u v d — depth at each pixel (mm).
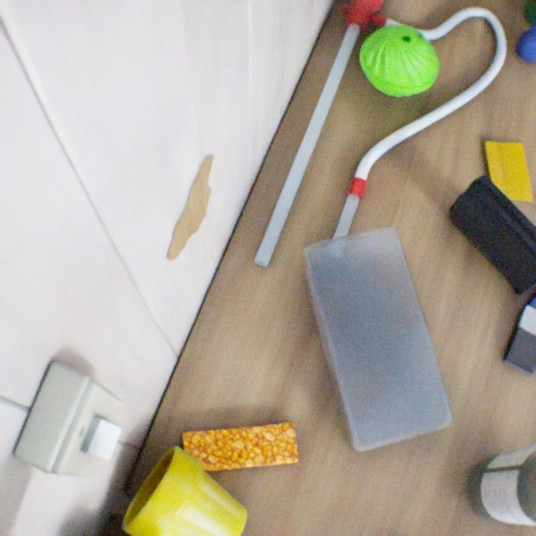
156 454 659
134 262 426
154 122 366
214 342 703
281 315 714
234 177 652
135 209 390
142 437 654
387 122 804
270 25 555
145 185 392
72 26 231
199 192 529
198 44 386
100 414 354
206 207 574
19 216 249
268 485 649
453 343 703
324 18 855
